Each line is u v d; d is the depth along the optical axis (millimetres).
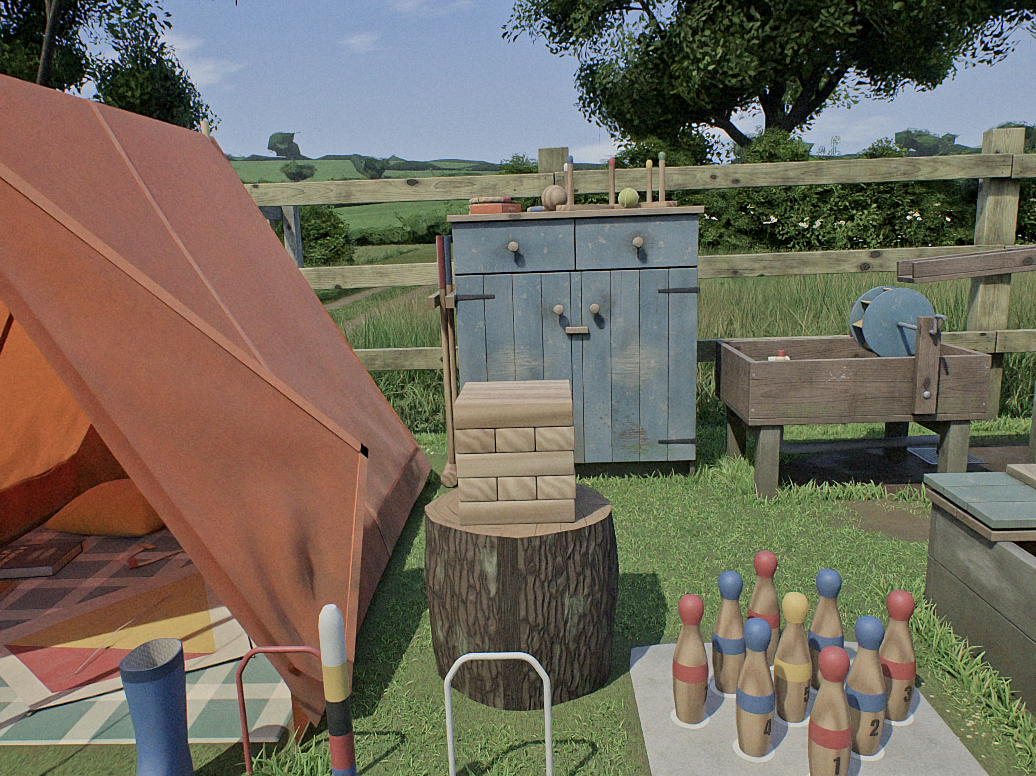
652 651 1584
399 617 1776
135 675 1129
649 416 2627
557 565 1366
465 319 2578
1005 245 3063
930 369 2316
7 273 1178
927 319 2287
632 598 1814
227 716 1428
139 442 1243
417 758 1300
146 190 1852
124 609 1842
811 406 2380
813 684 1433
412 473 2501
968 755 1245
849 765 1232
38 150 1498
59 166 1539
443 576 1430
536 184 3027
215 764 1303
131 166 1840
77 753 1344
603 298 2551
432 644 1661
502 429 1368
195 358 1451
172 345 1414
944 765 1224
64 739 1378
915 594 1784
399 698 1461
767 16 15237
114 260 1383
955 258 2445
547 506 1394
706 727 1338
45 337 1211
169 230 1856
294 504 1501
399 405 4031
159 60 16629
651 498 2510
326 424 1704
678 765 1246
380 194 3051
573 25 17839
